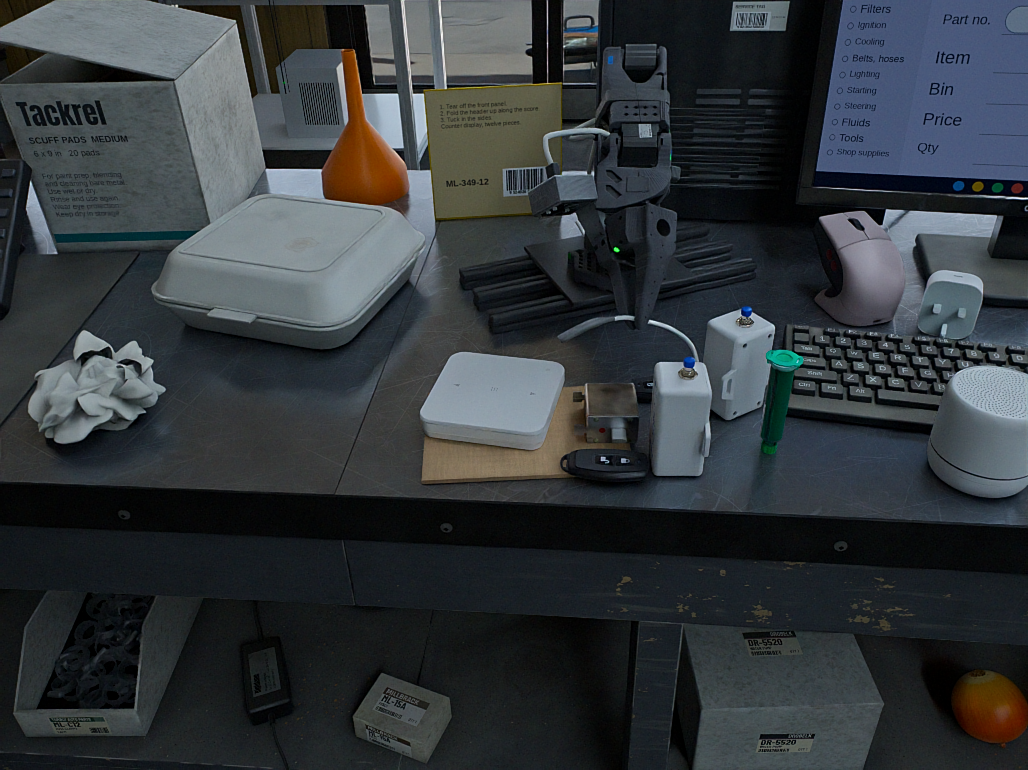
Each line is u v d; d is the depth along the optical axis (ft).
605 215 2.467
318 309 2.824
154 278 3.443
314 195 4.092
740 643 3.391
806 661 3.317
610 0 3.275
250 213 3.261
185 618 4.015
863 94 3.065
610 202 2.432
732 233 3.624
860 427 2.540
